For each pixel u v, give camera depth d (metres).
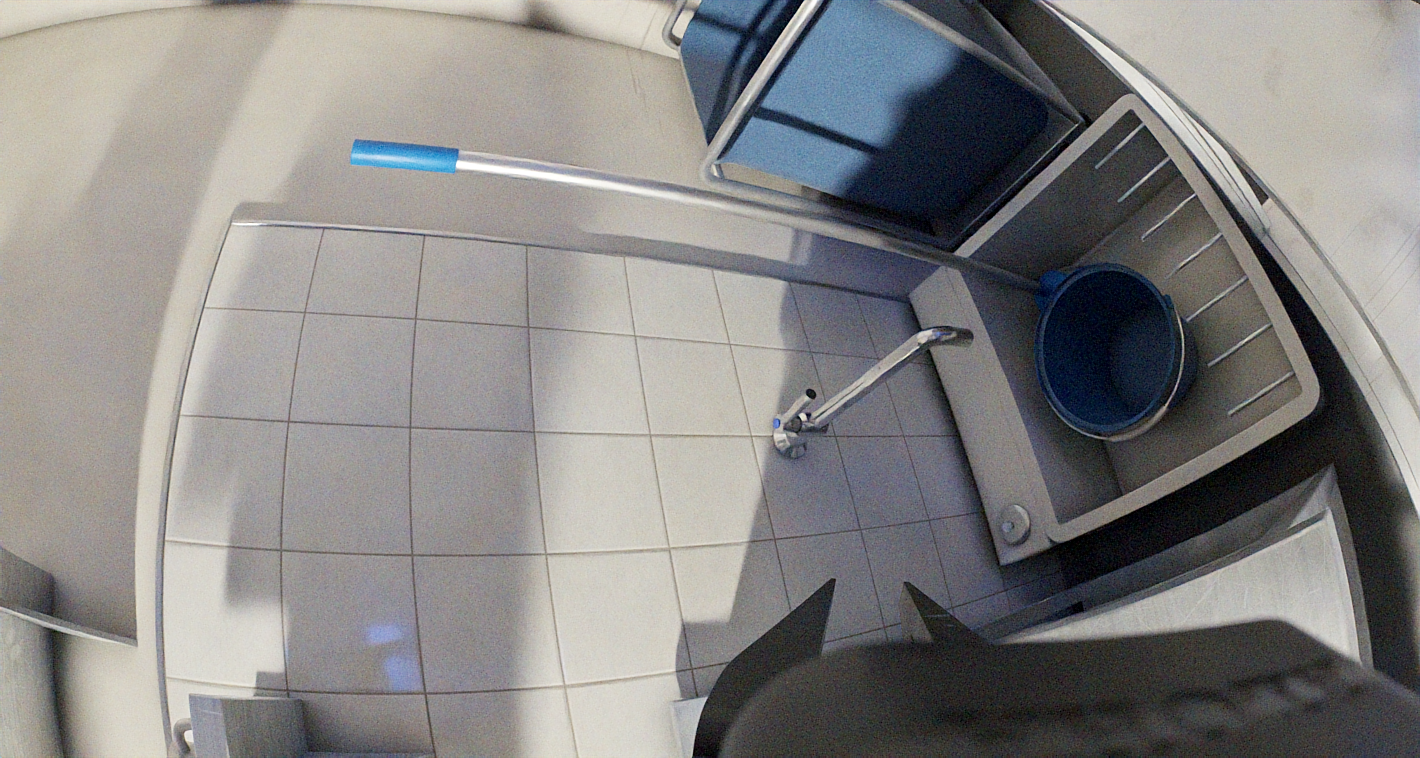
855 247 1.217
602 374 0.797
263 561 0.494
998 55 0.940
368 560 0.554
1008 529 0.900
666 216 1.010
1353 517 0.551
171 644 0.395
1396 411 0.427
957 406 1.051
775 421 0.808
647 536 0.715
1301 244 0.579
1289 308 0.695
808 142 0.993
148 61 0.652
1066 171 0.844
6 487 0.327
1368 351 0.477
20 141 0.447
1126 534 0.992
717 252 1.021
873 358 1.056
